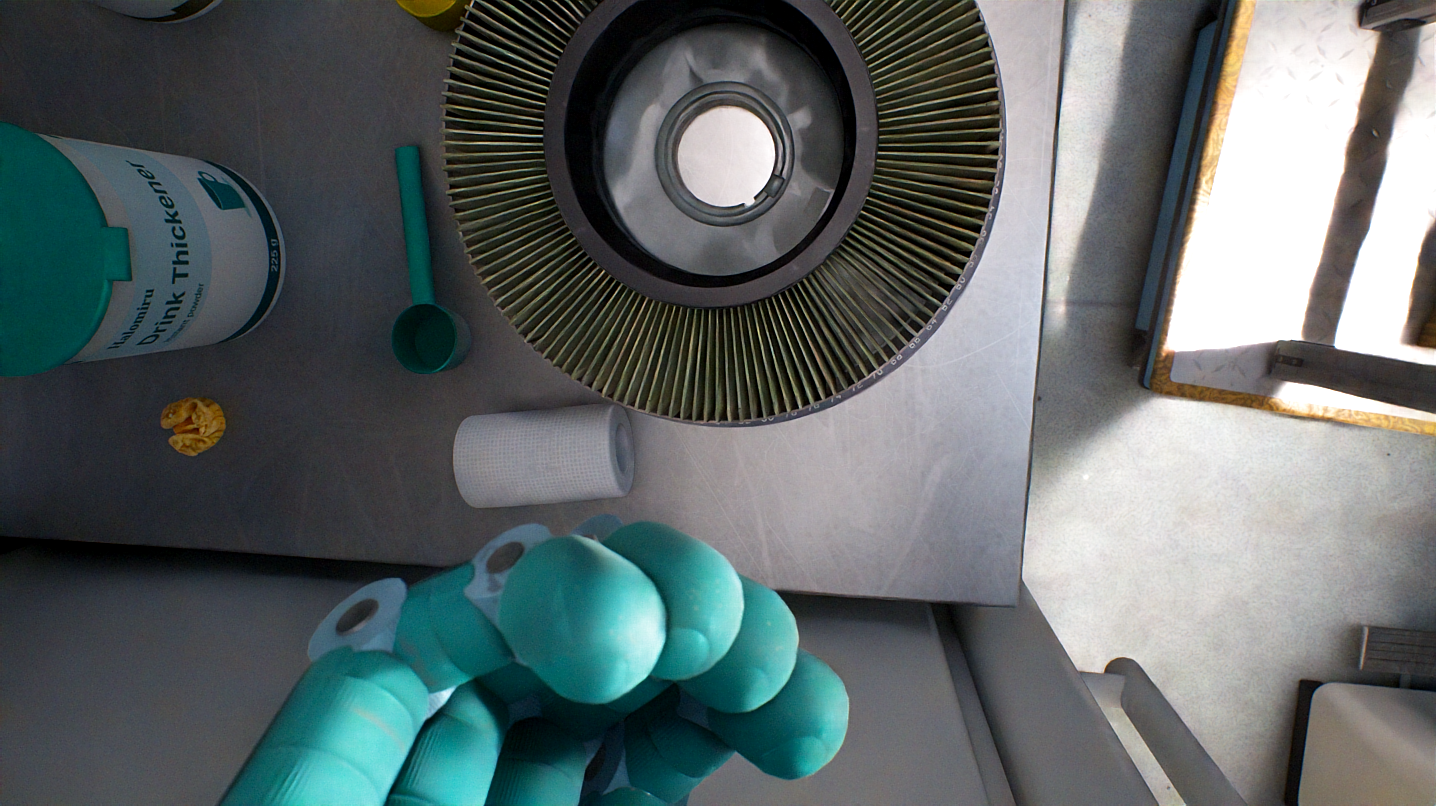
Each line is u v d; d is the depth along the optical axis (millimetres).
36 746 308
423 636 99
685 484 410
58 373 442
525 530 106
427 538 431
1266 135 1011
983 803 288
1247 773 1310
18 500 457
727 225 379
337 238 412
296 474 435
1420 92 984
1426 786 1011
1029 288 376
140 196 333
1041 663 389
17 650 378
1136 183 1197
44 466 452
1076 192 1209
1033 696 359
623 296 348
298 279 418
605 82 346
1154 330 1100
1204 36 1086
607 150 379
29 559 485
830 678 121
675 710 132
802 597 459
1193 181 1050
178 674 359
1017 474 389
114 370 438
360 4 393
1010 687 367
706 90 371
